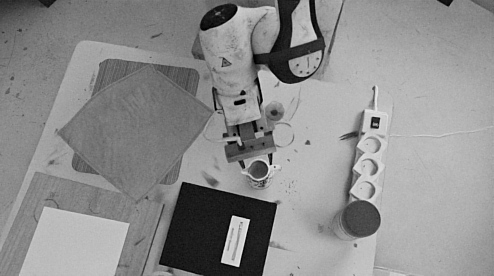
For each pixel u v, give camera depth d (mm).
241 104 720
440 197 1629
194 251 874
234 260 863
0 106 1883
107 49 1082
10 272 916
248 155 701
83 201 952
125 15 1985
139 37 1943
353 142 961
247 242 872
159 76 1031
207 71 1043
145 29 1954
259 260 860
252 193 942
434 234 1589
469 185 1635
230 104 724
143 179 964
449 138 1696
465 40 1822
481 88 1751
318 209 921
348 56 1839
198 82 1033
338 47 1856
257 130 790
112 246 914
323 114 987
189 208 902
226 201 901
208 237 881
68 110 1037
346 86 1004
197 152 980
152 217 929
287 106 999
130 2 2005
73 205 950
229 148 700
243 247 870
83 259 911
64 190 963
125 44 1937
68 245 922
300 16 621
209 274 858
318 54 657
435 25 1854
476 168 1653
